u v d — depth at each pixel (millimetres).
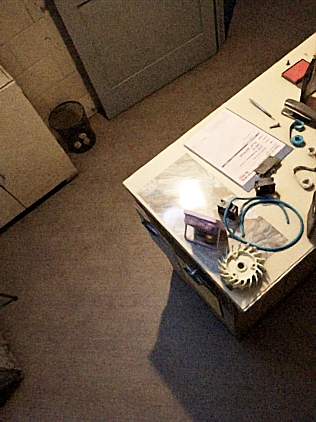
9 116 1905
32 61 2231
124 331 1975
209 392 1755
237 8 3060
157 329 1945
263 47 2781
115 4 2144
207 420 1702
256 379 1740
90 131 2726
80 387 1884
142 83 2660
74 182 2532
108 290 2105
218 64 2793
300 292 1887
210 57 2847
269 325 1842
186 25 2523
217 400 1732
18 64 2189
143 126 2648
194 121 2573
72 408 1845
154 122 2645
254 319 1645
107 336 1981
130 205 2349
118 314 2026
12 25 2027
